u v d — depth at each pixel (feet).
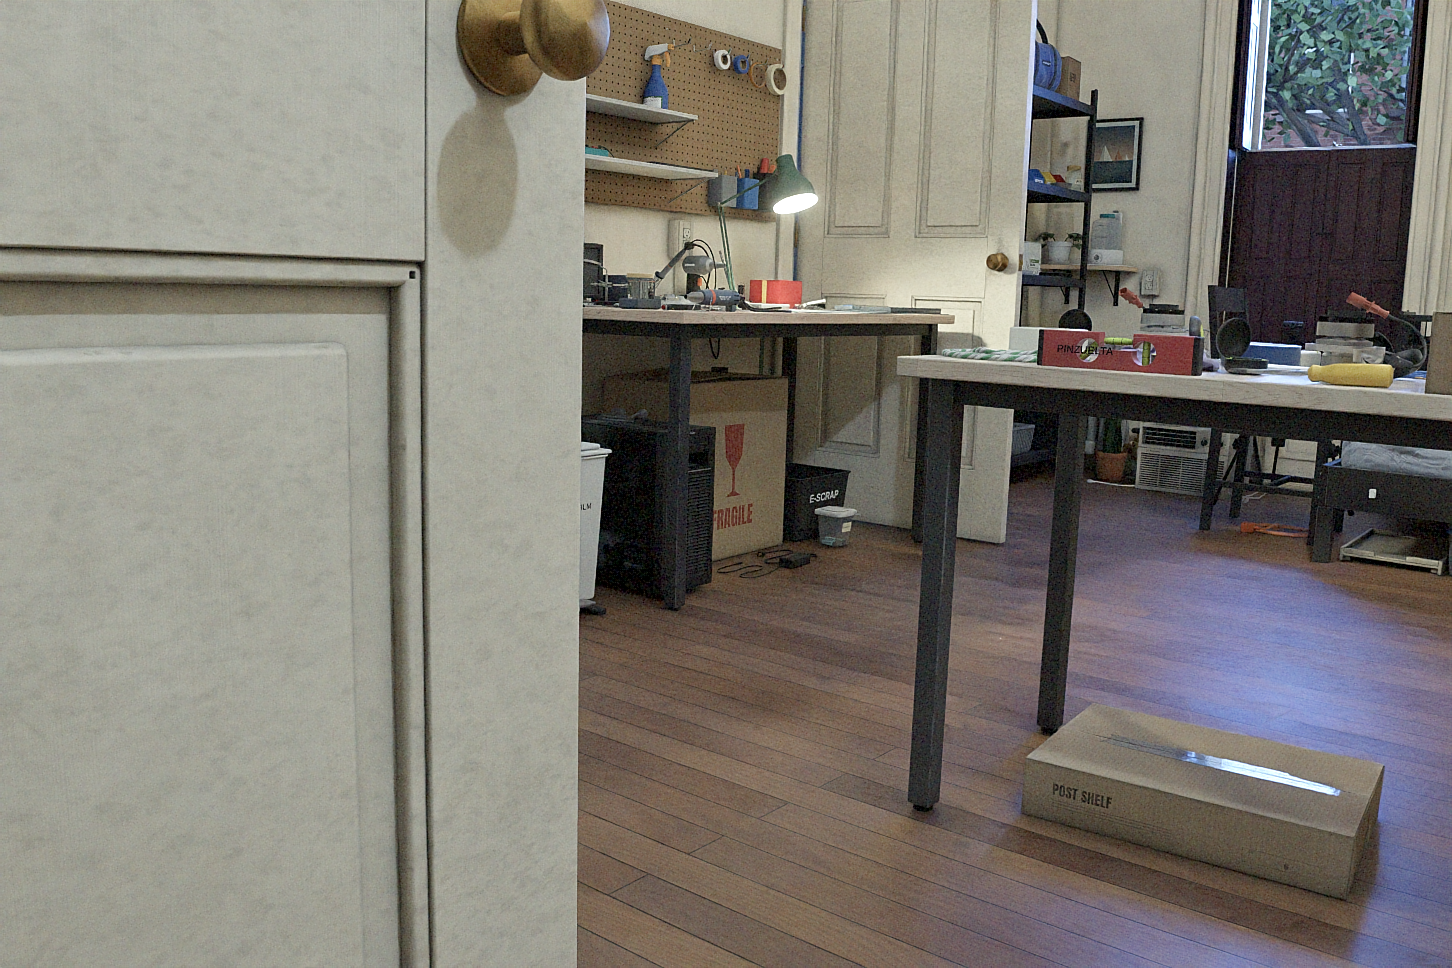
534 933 2.394
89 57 1.520
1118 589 11.631
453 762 2.170
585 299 11.427
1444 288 16.487
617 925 5.186
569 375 2.292
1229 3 17.891
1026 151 12.901
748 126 13.734
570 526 2.343
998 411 13.369
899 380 14.110
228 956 1.860
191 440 1.719
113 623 1.656
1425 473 12.464
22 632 1.557
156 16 1.583
